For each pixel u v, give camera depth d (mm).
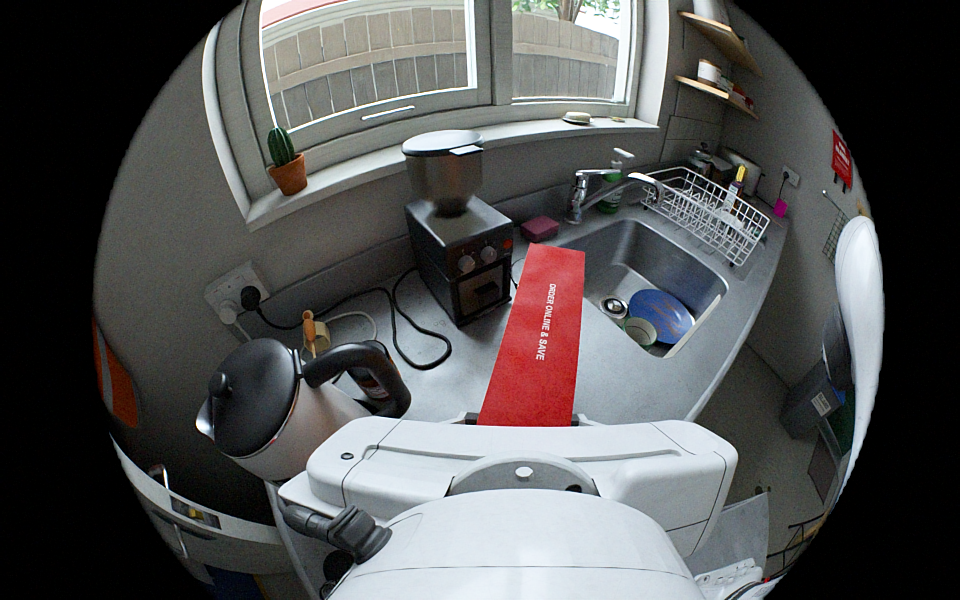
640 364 440
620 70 702
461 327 504
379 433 133
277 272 444
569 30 1669
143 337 275
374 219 504
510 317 238
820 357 918
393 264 578
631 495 75
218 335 421
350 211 465
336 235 478
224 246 347
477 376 438
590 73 2111
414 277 597
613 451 112
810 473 730
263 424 164
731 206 748
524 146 579
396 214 525
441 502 51
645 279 814
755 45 429
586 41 1814
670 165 954
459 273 414
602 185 729
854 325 63
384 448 120
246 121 305
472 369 447
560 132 578
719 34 396
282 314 485
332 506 85
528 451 92
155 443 359
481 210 434
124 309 211
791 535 503
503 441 130
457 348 474
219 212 310
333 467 94
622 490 76
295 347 478
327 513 81
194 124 189
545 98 635
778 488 797
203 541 185
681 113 792
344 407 265
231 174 313
